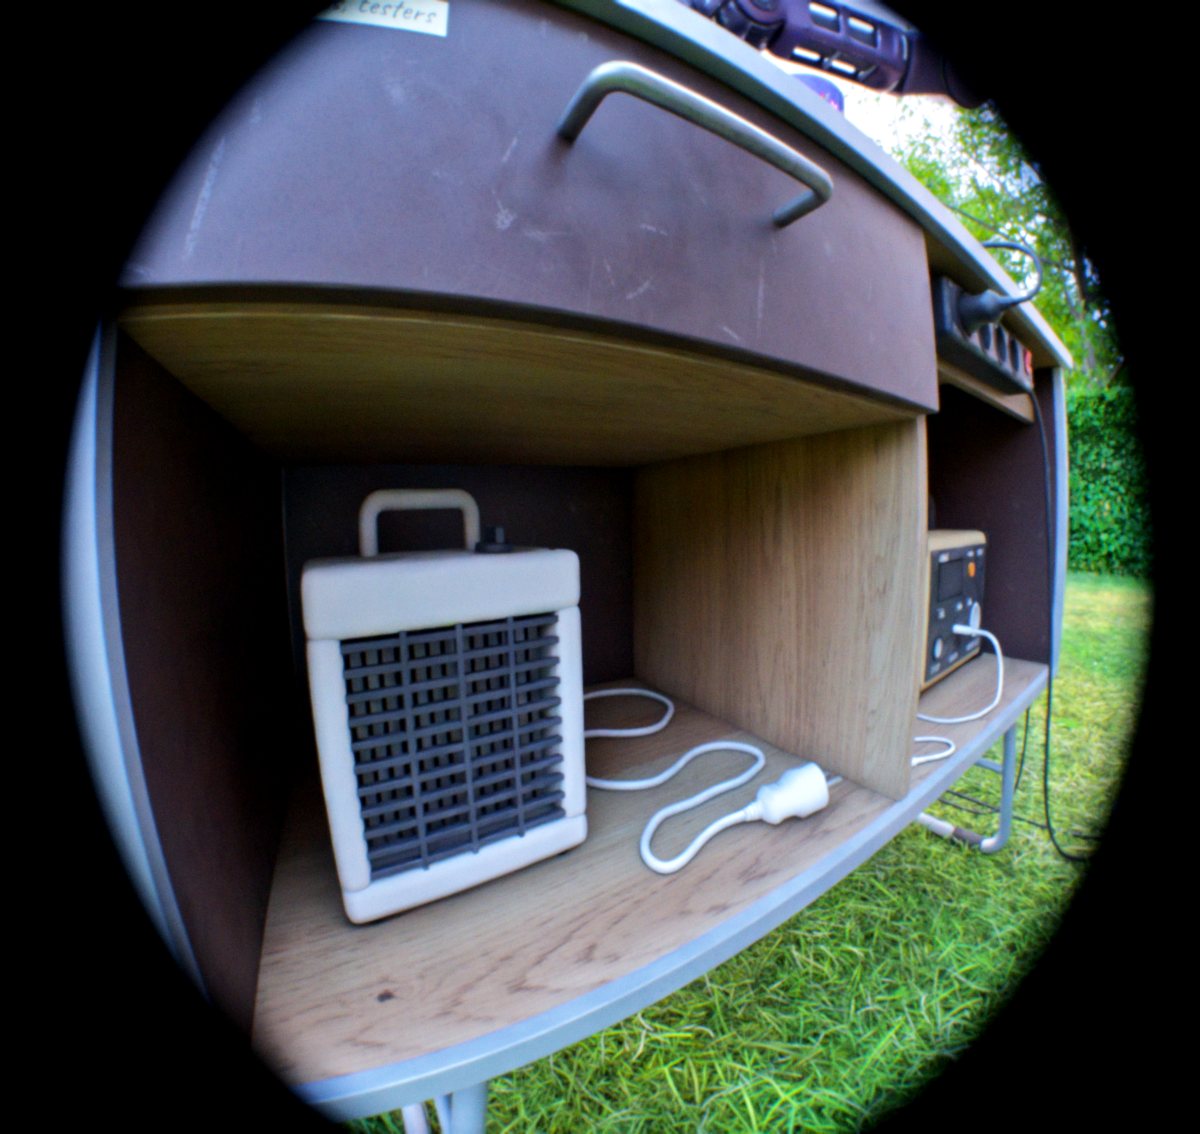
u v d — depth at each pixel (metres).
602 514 0.716
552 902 0.292
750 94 0.224
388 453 0.480
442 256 0.157
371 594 0.250
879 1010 0.457
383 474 0.564
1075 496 3.477
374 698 0.256
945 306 0.379
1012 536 0.691
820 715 0.445
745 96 0.228
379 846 0.262
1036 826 0.706
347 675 0.247
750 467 0.515
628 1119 0.367
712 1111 0.376
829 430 0.413
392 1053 0.178
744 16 0.355
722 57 0.201
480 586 0.287
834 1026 0.446
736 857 0.328
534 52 0.166
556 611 0.326
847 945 0.563
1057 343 0.531
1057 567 0.622
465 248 0.161
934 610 0.571
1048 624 0.595
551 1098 0.398
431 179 0.152
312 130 0.130
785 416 0.358
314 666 0.235
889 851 0.741
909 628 0.360
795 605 0.469
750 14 0.352
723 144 0.217
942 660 0.599
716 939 0.255
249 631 0.320
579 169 0.180
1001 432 0.695
